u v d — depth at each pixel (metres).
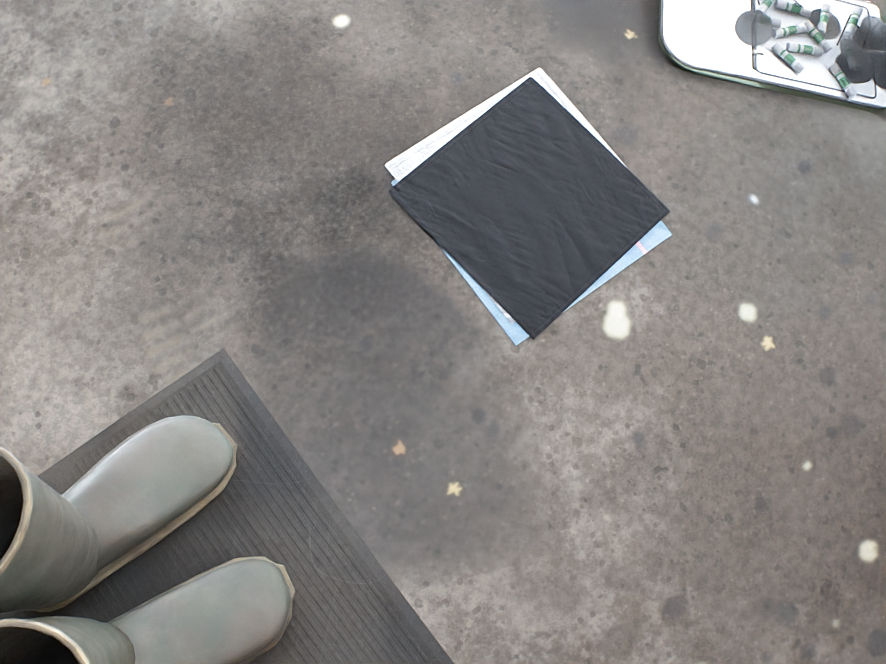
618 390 1.100
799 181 1.200
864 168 1.217
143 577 0.989
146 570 0.991
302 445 1.048
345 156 1.147
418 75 1.186
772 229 1.177
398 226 1.128
